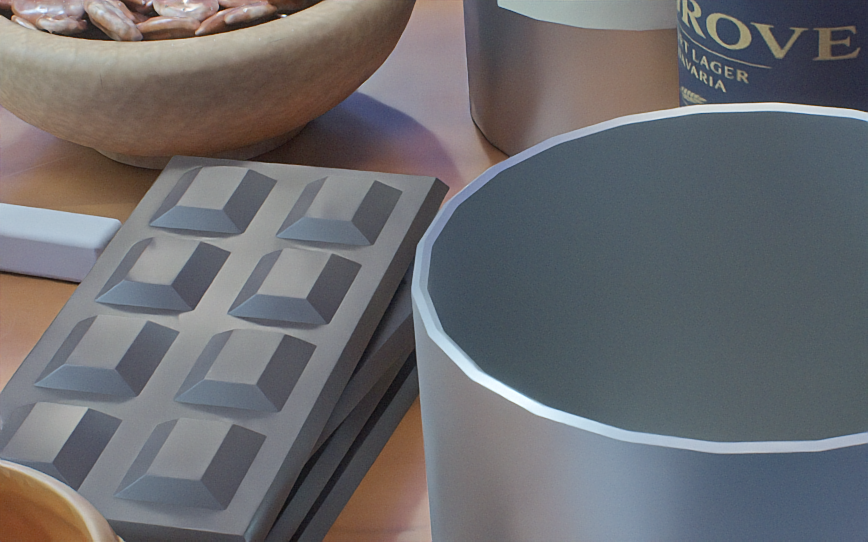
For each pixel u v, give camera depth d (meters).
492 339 0.366
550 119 0.576
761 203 0.375
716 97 0.487
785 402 0.393
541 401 0.380
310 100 0.571
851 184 0.369
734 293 0.383
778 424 0.395
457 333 0.354
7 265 0.558
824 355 0.386
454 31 0.655
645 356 0.387
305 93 0.567
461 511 0.327
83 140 0.576
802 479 0.294
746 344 0.388
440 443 0.327
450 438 0.323
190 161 0.543
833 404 0.390
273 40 0.556
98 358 0.469
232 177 0.528
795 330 0.385
